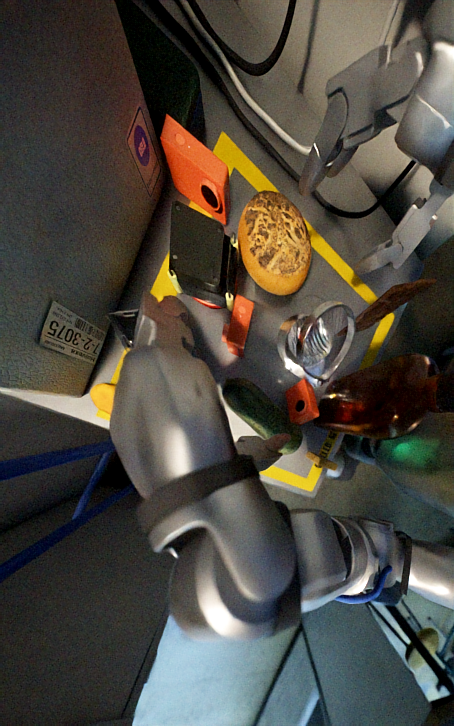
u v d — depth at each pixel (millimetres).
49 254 129
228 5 188
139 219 181
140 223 184
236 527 71
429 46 93
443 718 686
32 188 110
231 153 209
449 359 1440
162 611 472
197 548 70
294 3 159
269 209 191
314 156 138
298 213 205
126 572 521
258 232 195
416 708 744
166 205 199
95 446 342
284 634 1502
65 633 366
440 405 126
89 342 181
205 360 238
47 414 464
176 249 172
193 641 1226
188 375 85
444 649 1778
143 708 1189
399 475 323
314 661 1240
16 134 98
